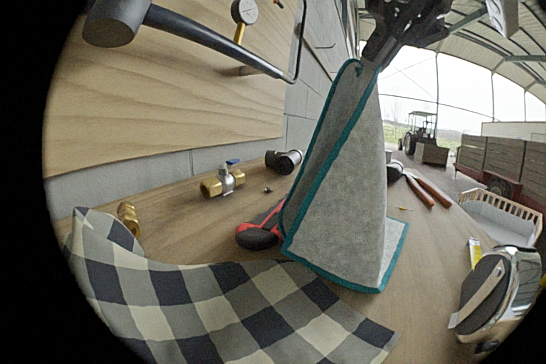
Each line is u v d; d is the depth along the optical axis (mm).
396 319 63
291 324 63
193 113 280
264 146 605
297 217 121
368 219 119
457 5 3498
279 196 271
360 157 125
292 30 614
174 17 114
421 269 110
